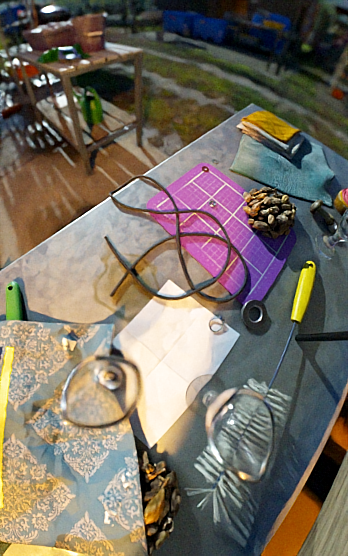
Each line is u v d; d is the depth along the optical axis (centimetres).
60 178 154.9
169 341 20.2
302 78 342.3
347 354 14.7
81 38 104.4
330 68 494.6
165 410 14.9
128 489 8.2
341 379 13.0
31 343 18.6
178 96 240.2
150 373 17.9
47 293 24.5
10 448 9.4
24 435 10.7
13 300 22.2
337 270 22.6
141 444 12.5
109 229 30.9
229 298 22.5
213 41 518.8
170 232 29.8
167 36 558.9
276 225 27.1
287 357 16.7
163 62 342.0
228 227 29.7
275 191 31.4
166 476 9.6
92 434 12.8
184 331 20.9
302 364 15.7
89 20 94.6
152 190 35.4
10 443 9.7
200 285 24.6
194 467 10.4
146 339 20.6
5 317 21.9
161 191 34.9
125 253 28.3
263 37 446.1
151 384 17.0
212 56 389.1
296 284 22.7
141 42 482.6
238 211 31.4
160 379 17.3
